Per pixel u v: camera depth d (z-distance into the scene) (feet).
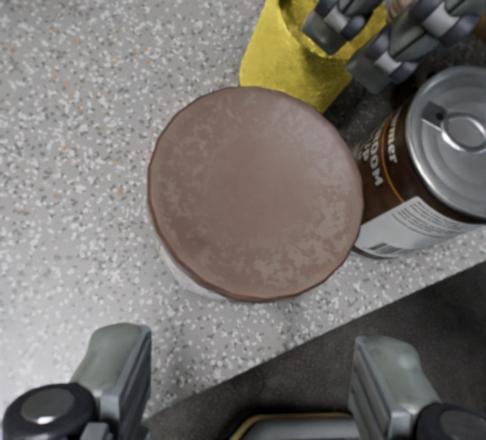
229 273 0.759
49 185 1.004
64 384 0.329
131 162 1.051
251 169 0.809
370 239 1.001
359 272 1.101
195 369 0.978
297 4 1.068
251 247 0.777
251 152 0.816
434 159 0.793
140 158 1.057
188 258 0.746
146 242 1.017
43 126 1.030
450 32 0.626
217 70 1.147
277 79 1.003
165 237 0.746
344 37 0.740
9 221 0.972
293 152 0.832
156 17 1.146
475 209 0.787
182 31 1.151
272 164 0.819
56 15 1.095
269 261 0.777
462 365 4.352
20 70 1.048
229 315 1.017
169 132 0.788
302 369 4.048
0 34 1.058
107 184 1.029
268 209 0.798
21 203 0.984
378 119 1.208
